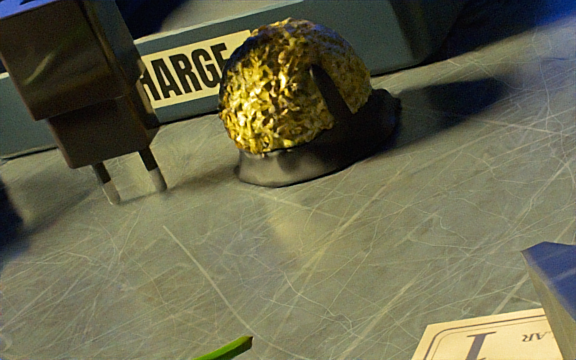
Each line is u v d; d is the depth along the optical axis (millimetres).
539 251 96
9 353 487
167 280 489
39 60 525
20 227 573
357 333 417
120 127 532
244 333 441
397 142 512
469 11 589
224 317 453
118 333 470
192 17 699
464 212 453
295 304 444
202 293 472
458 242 439
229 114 519
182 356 443
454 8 578
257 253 481
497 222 440
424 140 505
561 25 544
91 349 468
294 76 507
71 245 541
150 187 559
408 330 409
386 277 437
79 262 526
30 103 533
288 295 450
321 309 436
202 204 529
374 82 564
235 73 516
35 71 527
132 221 539
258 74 510
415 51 556
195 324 456
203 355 408
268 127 509
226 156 557
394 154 505
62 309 499
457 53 558
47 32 519
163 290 484
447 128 507
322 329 426
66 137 538
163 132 601
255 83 511
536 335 376
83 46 519
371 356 405
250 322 445
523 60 530
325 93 507
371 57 562
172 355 446
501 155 475
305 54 509
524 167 463
